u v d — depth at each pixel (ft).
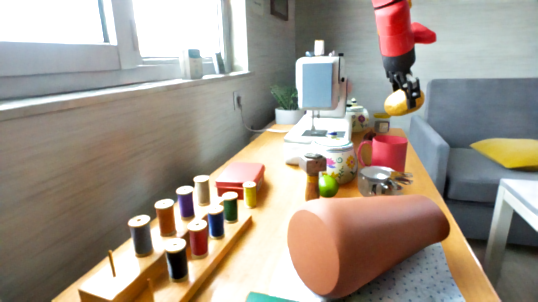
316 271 1.198
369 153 3.117
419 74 7.679
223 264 1.494
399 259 1.282
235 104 4.423
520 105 6.317
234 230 1.693
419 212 1.407
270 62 6.139
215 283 1.368
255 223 1.858
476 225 5.185
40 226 1.771
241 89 4.696
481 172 5.127
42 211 1.777
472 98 6.549
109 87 2.530
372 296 1.261
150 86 2.505
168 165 2.957
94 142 2.106
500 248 2.549
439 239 1.480
